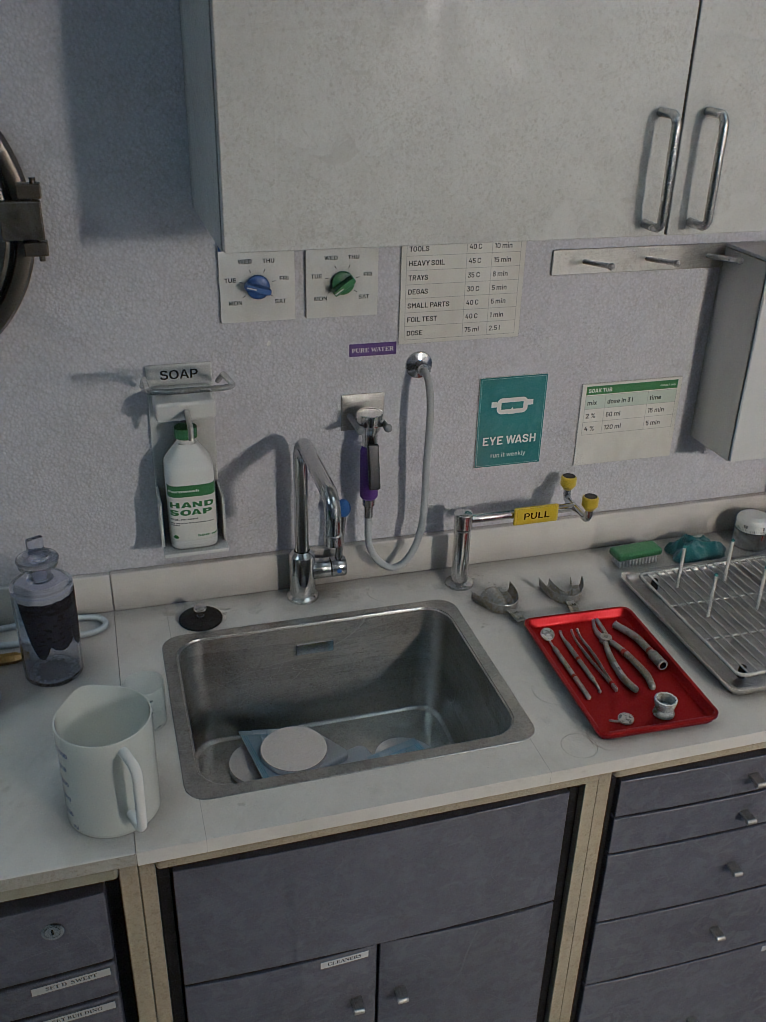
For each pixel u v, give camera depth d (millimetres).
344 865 1249
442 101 1075
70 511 1487
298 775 1244
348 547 1637
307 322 1458
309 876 1241
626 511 1772
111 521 1513
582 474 1725
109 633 1513
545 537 1744
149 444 1474
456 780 1245
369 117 1060
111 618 1550
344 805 1201
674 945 1537
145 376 1419
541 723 1347
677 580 1614
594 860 1387
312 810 1193
